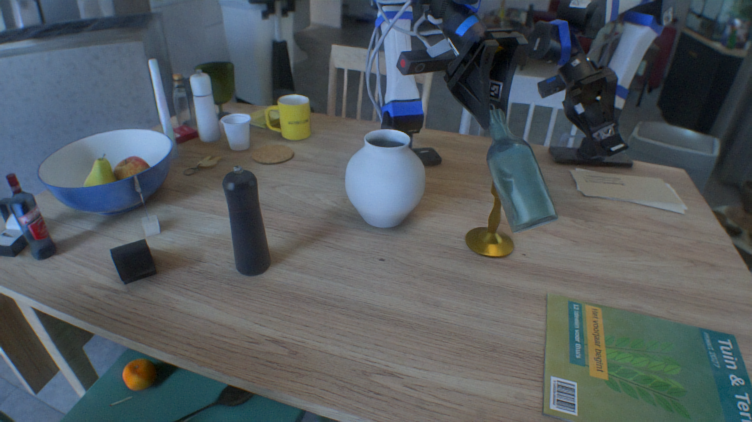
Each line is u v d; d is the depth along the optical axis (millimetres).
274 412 758
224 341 539
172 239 715
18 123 1381
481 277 656
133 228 737
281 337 548
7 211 684
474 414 462
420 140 1093
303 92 3723
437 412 464
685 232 771
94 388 771
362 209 719
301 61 4620
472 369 514
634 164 1015
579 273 668
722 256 708
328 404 469
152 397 767
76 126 1461
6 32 1666
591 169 982
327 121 1187
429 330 565
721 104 2662
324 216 786
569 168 982
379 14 873
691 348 531
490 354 533
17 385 1215
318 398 475
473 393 485
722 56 2513
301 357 522
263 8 2635
